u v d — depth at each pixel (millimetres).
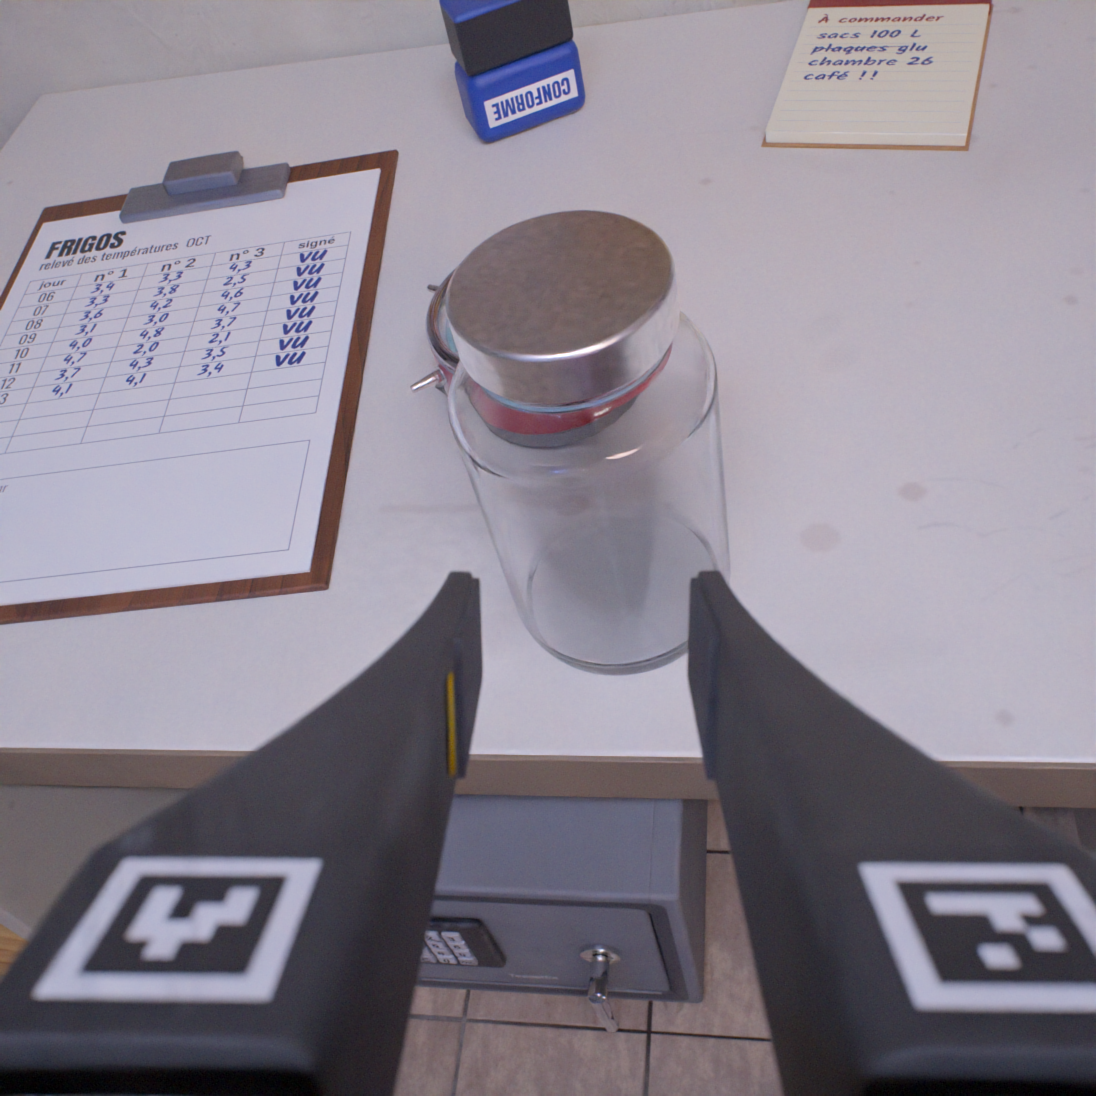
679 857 984
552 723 396
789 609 407
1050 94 574
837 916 80
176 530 483
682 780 388
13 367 581
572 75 624
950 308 490
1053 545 404
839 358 483
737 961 1210
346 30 734
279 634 444
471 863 1014
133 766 430
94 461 522
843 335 491
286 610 451
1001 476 427
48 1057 69
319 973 75
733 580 420
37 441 539
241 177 647
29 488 518
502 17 590
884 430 453
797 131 580
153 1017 70
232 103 731
